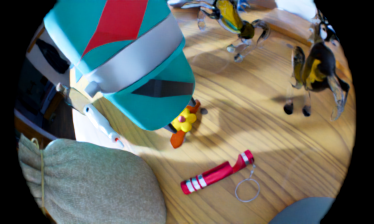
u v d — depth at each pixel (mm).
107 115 241
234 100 170
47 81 3082
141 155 179
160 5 62
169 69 96
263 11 247
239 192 122
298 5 167
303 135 120
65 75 1480
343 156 77
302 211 59
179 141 160
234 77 185
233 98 172
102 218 60
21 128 1003
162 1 64
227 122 161
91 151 88
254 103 159
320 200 54
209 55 221
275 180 114
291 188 102
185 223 123
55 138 1783
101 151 100
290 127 130
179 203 136
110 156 104
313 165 100
